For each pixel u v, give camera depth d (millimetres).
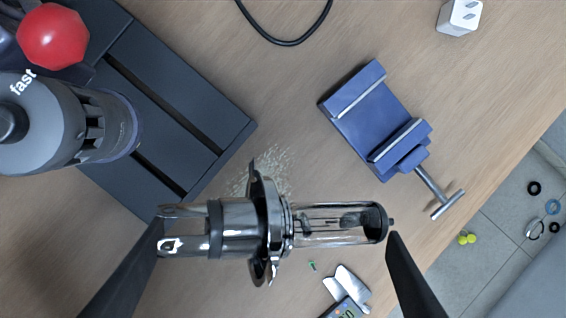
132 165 459
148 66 454
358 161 507
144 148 459
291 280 508
